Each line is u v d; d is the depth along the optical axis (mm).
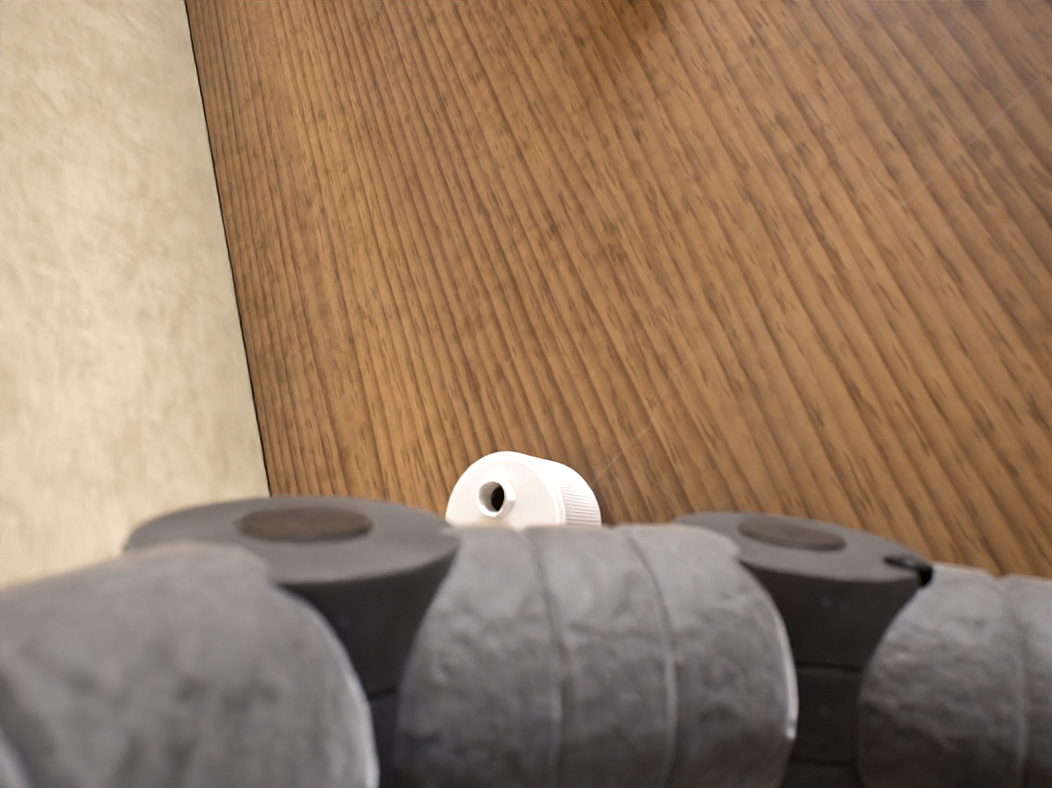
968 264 114
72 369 167
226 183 243
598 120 161
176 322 201
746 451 127
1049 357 105
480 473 137
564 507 126
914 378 115
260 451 204
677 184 146
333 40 225
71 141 202
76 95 212
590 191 158
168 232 217
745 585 50
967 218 115
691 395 135
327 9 230
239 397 208
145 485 168
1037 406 105
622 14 163
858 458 117
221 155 248
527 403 156
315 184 215
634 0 162
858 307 122
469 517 136
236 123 247
